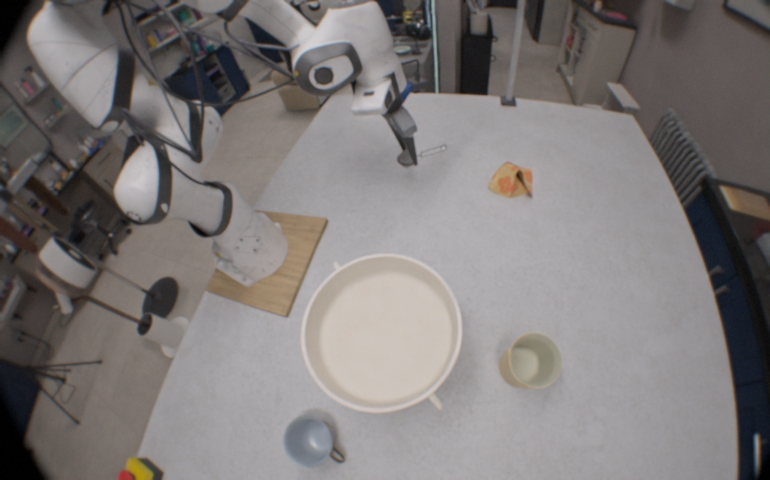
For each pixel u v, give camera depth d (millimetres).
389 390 357
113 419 1075
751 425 283
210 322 567
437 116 932
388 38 386
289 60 436
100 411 1097
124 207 290
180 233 1953
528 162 748
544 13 3034
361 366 391
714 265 543
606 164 712
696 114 994
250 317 567
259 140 2582
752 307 373
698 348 383
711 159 912
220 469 373
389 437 405
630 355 415
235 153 2516
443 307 411
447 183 733
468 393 434
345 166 827
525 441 370
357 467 378
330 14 338
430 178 751
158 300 1535
